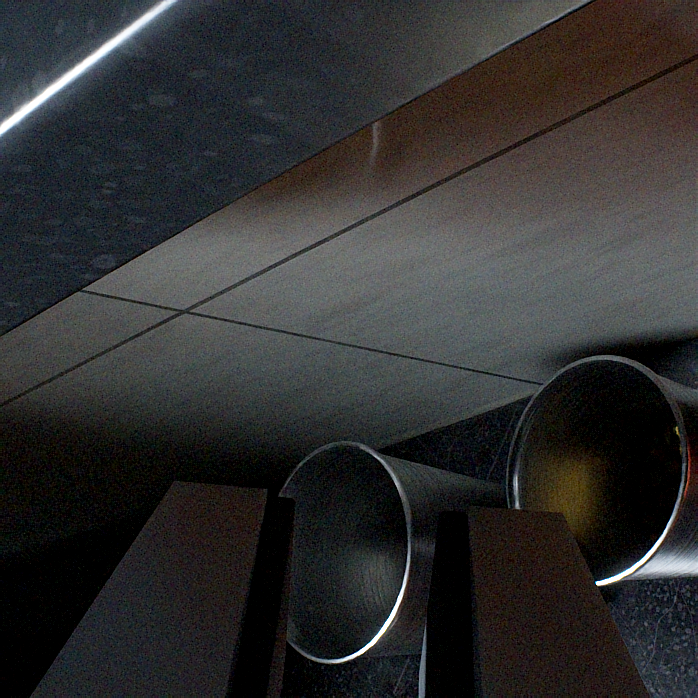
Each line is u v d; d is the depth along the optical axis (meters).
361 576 0.555
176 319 0.497
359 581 0.554
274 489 0.706
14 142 0.098
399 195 0.415
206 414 0.603
